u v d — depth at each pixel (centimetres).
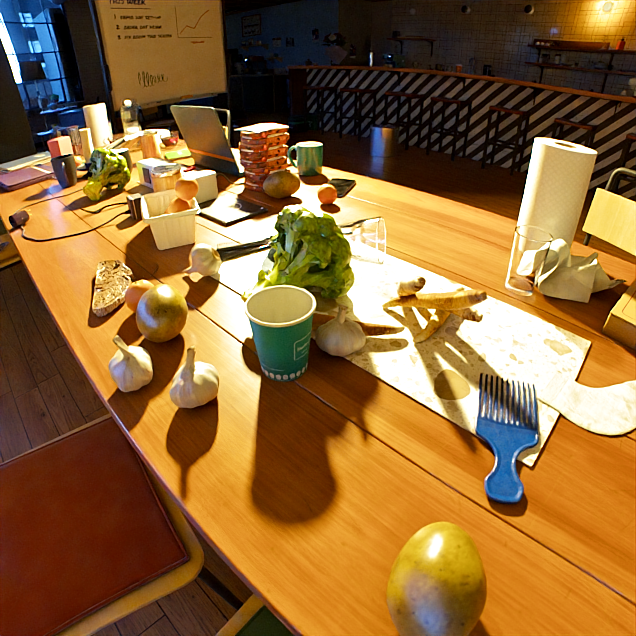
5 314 189.3
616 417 39.9
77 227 90.7
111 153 108.4
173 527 57.4
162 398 44.4
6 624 42.8
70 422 130.8
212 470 36.6
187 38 299.5
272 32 792.1
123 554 52.5
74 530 54.9
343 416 42.8
